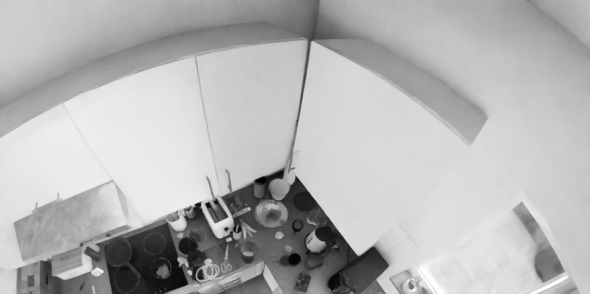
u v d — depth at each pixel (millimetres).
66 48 543
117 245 1377
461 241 698
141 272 1266
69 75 569
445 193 661
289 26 947
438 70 542
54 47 510
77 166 583
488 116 419
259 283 2044
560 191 188
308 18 951
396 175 558
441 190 678
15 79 470
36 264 951
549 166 228
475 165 509
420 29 532
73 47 558
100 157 614
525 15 168
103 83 483
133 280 1219
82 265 1115
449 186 637
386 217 641
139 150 682
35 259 540
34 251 539
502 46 287
